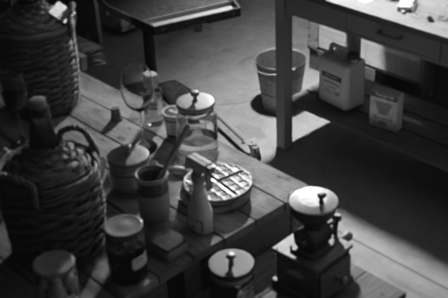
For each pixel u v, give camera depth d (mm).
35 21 2501
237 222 2129
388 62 4445
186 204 2186
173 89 4416
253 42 5211
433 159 3571
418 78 4341
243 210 2172
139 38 5329
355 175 3912
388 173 3916
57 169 1888
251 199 2213
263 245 2198
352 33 3555
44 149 1900
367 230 3555
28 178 1880
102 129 2557
